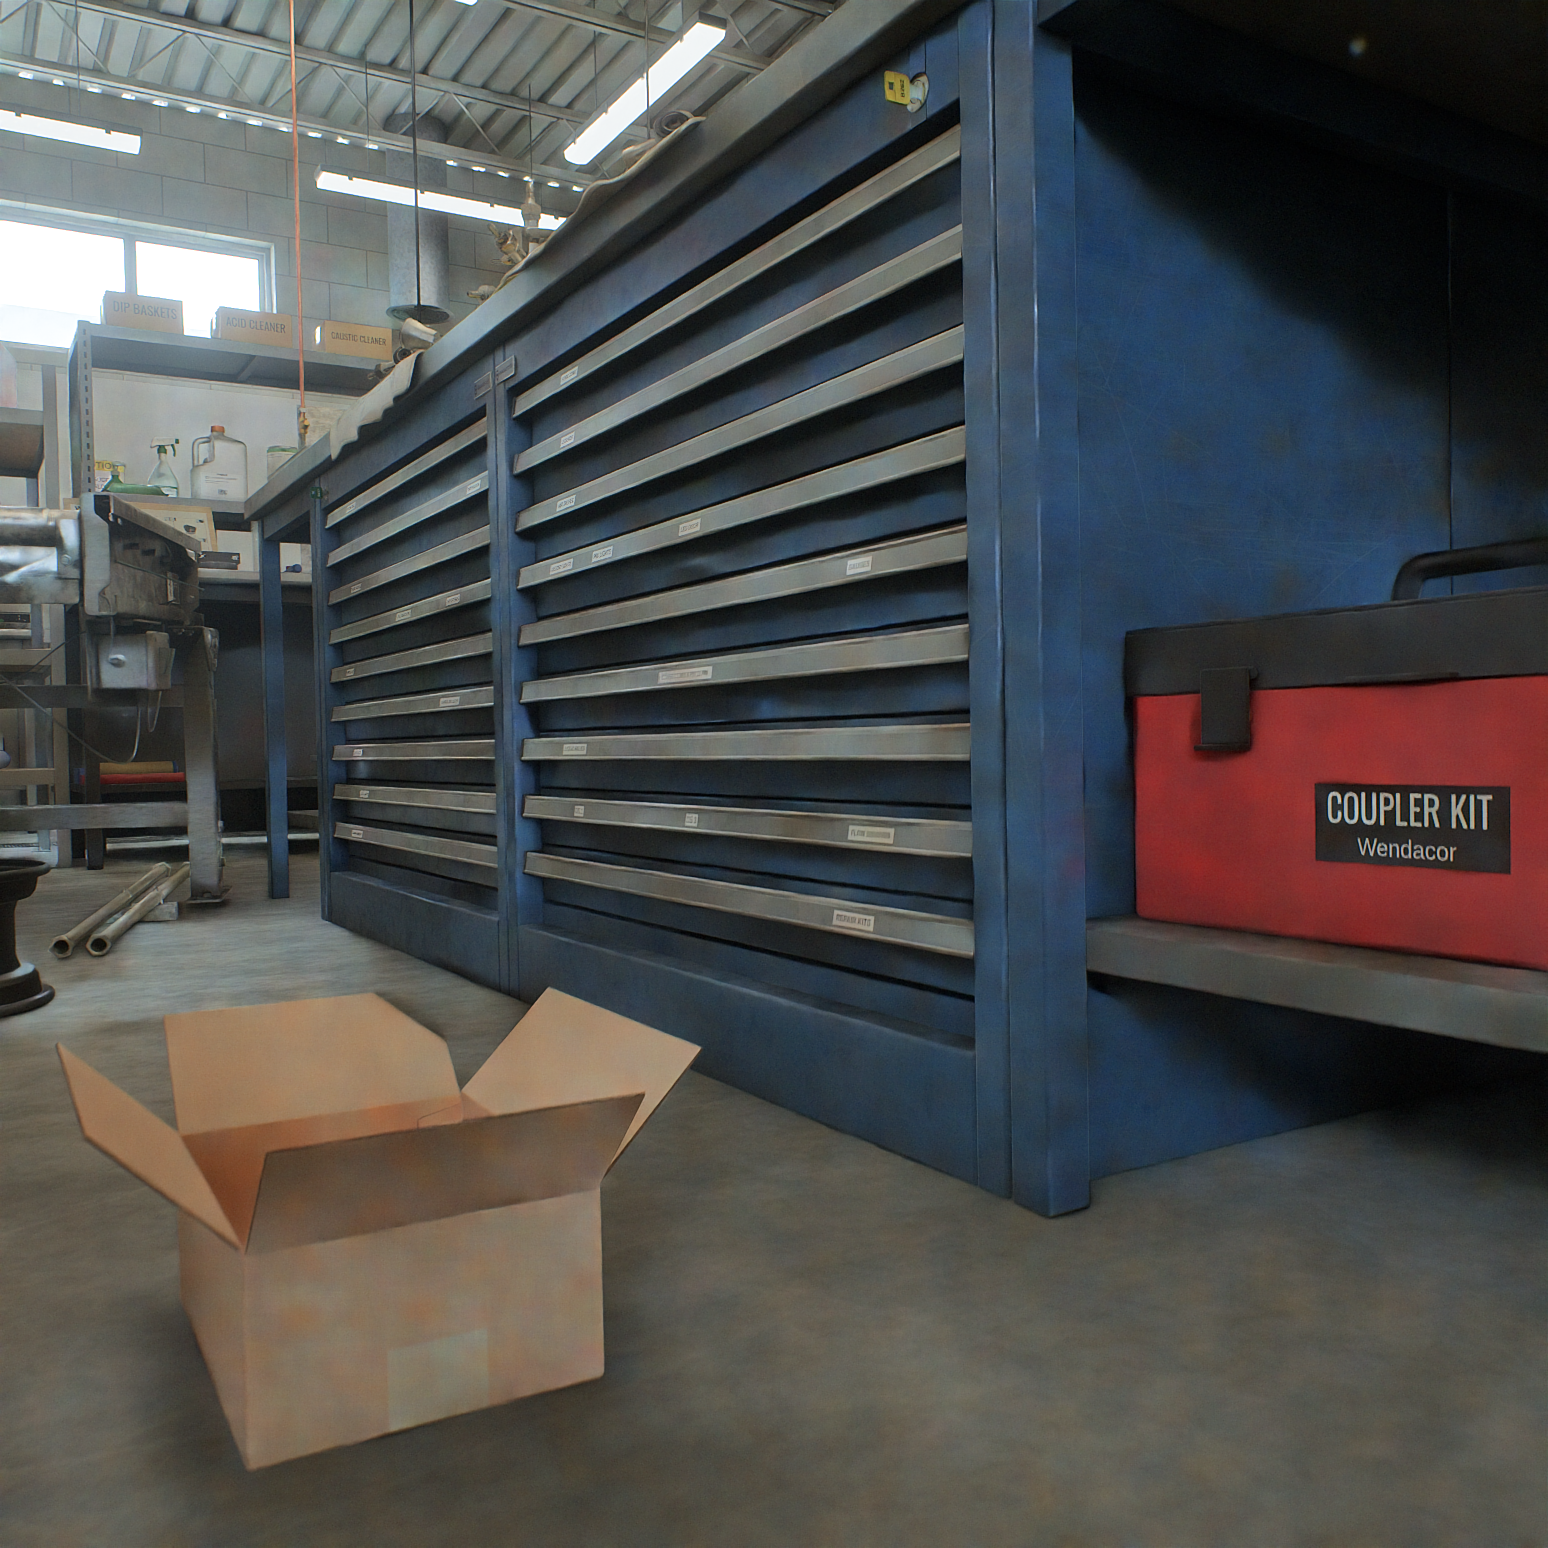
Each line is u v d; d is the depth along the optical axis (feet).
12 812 9.761
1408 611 2.736
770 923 4.436
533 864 5.959
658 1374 2.431
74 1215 3.336
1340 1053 3.940
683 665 4.730
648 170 4.567
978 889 3.360
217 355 16.554
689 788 4.884
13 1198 3.474
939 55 3.404
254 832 19.324
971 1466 2.102
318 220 24.167
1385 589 4.026
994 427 3.264
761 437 4.224
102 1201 3.437
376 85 22.583
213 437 16.247
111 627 7.791
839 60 3.613
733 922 4.642
